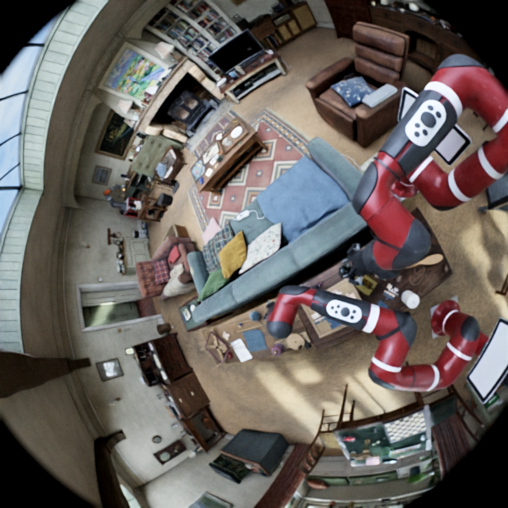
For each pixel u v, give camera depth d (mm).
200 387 2735
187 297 2953
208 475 1000
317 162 1276
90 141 2205
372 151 1283
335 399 1330
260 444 1485
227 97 2655
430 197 325
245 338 1240
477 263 574
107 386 1676
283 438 1581
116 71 1129
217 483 806
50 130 678
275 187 1492
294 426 1549
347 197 1183
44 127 533
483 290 485
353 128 1135
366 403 1092
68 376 1173
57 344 1316
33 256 964
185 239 2579
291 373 1717
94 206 3454
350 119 1057
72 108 973
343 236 801
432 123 104
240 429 2128
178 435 1853
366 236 1373
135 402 1856
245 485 747
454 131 132
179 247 2399
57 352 1220
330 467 821
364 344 1282
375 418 606
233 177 2382
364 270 365
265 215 1521
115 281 3141
